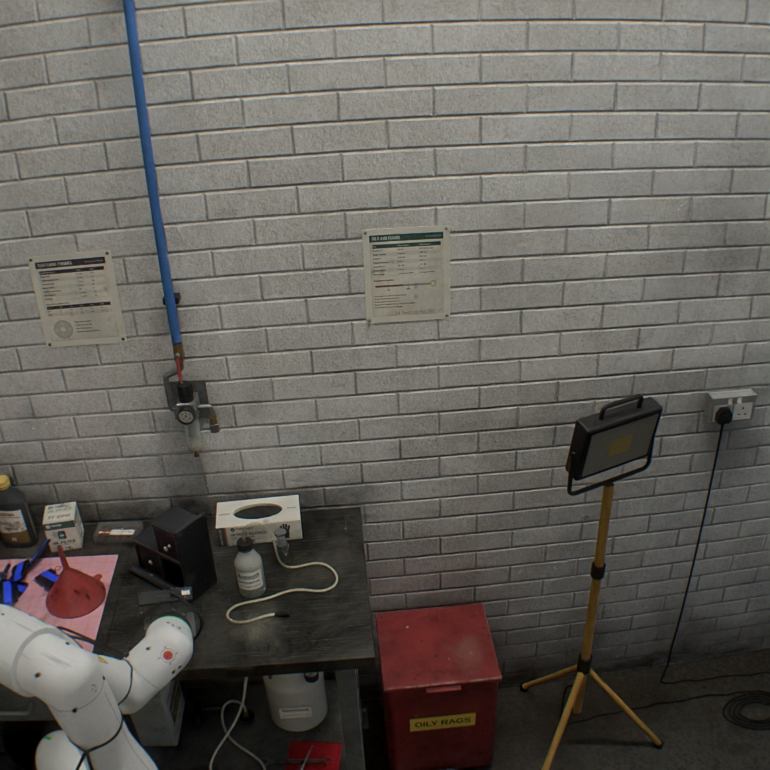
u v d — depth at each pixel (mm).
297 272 2091
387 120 1931
